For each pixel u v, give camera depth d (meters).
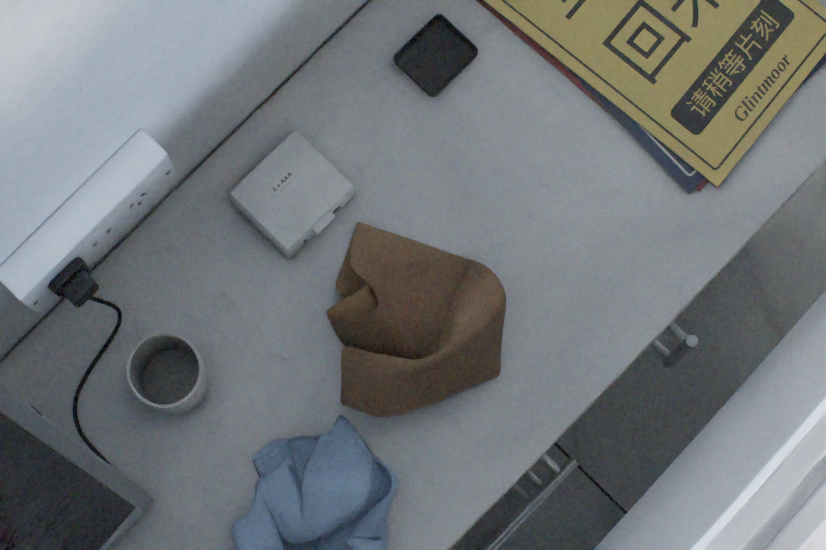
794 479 1.073
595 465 2.642
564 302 1.869
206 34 1.595
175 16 1.497
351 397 1.801
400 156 1.892
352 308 1.797
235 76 1.760
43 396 1.852
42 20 1.285
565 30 1.904
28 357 1.858
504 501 2.634
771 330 2.673
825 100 1.902
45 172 1.538
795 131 1.897
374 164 1.890
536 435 1.848
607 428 2.650
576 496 2.635
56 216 1.633
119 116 1.580
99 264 1.874
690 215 1.883
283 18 1.737
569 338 1.863
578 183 1.888
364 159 1.891
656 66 1.898
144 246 1.876
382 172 1.889
